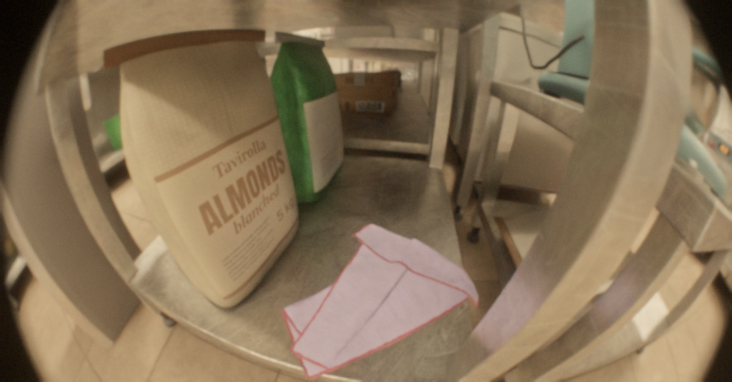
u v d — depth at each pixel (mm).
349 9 333
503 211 560
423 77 2251
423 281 333
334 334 257
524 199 883
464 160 646
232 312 269
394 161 694
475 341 165
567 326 272
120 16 72
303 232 420
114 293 299
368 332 264
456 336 257
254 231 276
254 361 355
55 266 127
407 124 921
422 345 249
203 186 190
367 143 748
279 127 307
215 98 187
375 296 300
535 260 107
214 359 336
